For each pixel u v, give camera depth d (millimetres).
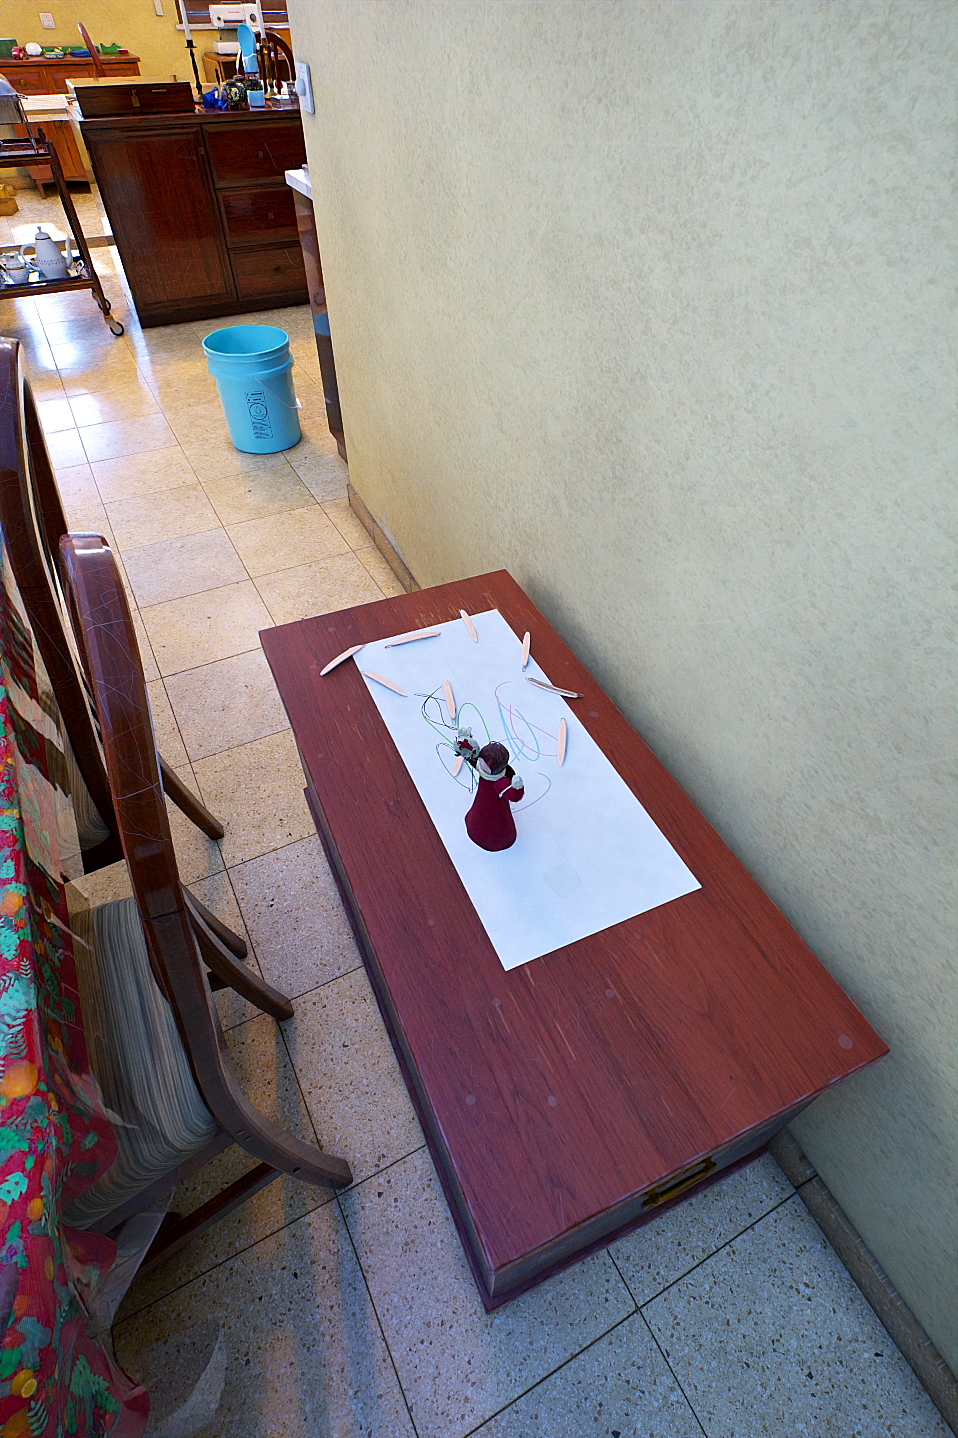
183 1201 1113
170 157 3256
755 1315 1028
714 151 687
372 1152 1161
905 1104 853
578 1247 953
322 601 2146
